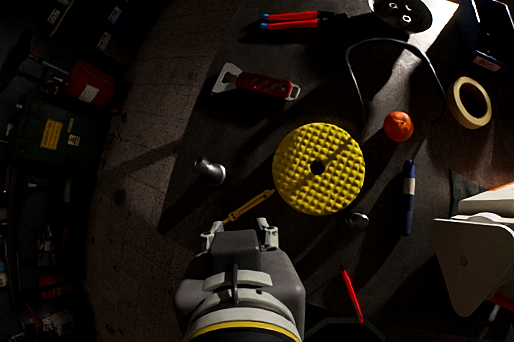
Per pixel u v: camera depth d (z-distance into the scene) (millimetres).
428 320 224
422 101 272
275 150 343
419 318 231
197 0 1621
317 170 319
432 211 253
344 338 735
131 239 1486
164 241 1377
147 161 1504
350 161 282
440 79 261
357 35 317
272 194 334
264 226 219
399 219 260
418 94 275
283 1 374
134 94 1672
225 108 380
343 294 282
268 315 76
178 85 1500
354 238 289
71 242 1506
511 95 199
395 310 249
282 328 72
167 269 1348
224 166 367
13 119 1021
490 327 170
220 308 80
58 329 1196
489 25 203
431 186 257
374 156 293
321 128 300
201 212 371
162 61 1612
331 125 298
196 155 388
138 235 1464
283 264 123
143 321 1388
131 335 1426
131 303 1443
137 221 1479
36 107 966
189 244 372
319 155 297
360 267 280
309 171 300
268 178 341
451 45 251
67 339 1480
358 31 317
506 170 202
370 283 271
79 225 1789
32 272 1360
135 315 1421
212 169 327
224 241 121
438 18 260
